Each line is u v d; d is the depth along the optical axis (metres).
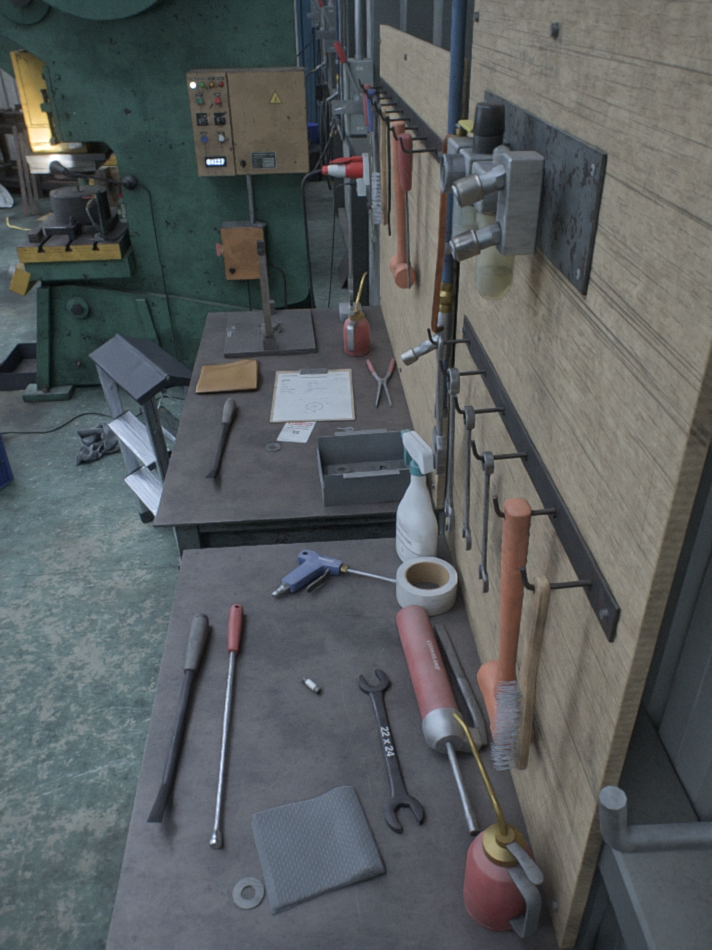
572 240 0.708
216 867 0.979
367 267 4.654
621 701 0.661
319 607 1.385
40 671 2.398
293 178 3.592
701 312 0.490
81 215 3.702
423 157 1.554
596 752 0.729
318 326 2.524
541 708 0.911
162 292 3.840
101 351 2.629
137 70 3.308
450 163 0.835
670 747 0.846
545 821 0.920
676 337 0.525
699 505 0.753
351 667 1.262
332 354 2.331
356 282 4.699
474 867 0.881
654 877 0.727
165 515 1.634
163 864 0.984
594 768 0.737
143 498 2.781
